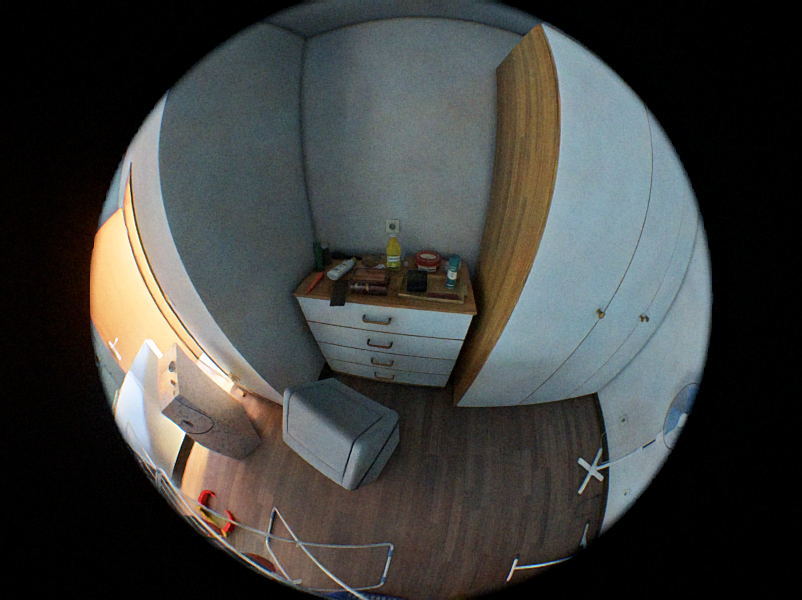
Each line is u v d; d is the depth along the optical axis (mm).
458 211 969
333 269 988
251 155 500
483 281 979
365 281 854
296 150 768
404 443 1056
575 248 410
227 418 717
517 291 571
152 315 716
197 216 356
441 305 842
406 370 1215
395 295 895
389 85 558
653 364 427
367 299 874
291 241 947
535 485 649
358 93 594
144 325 594
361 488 789
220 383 1208
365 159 850
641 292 394
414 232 1091
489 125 631
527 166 441
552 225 393
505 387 950
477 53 330
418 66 460
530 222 478
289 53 260
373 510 665
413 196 956
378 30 262
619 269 389
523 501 576
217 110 207
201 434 476
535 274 496
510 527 427
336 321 1001
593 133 181
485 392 1008
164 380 387
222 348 678
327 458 449
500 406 1216
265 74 270
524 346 704
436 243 1114
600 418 838
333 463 440
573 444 793
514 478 749
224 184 429
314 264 1228
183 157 195
